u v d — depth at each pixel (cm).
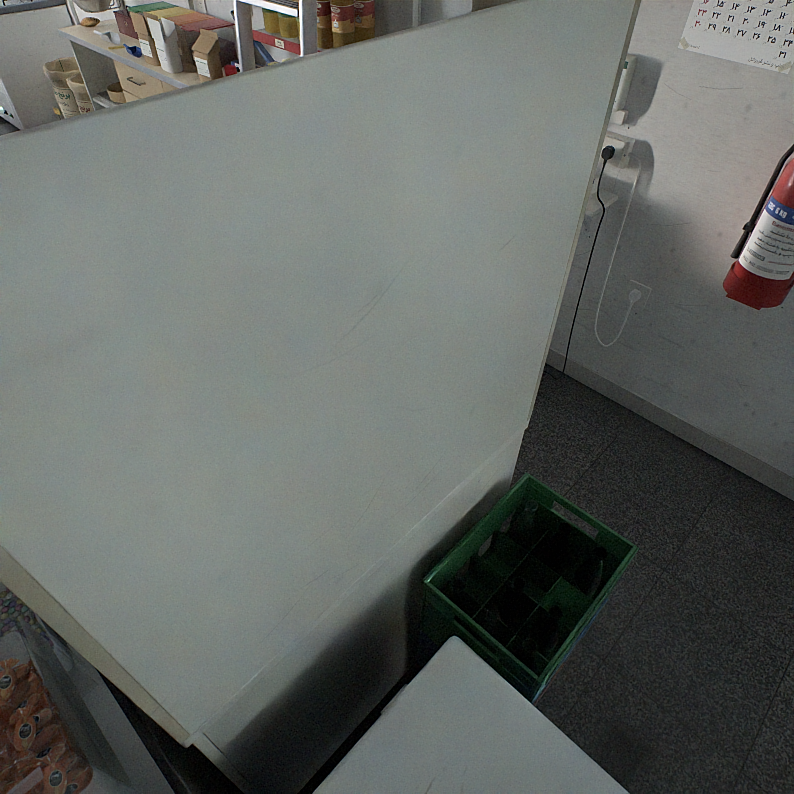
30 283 32.4
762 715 156.3
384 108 45.3
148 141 33.2
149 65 286.5
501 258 73.0
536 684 97.1
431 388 77.3
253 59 217.7
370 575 97.2
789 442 196.7
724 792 143.8
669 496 207.0
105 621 52.2
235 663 76.1
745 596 180.4
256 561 66.6
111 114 31.0
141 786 72.1
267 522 64.0
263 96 37.1
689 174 174.0
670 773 146.5
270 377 51.8
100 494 44.1
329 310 53.1
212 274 41.3
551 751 83.5
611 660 166.2
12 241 30.6
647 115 173.6
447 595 126.2
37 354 34.8
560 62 60.2
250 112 37.0
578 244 214.4
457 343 76.2
